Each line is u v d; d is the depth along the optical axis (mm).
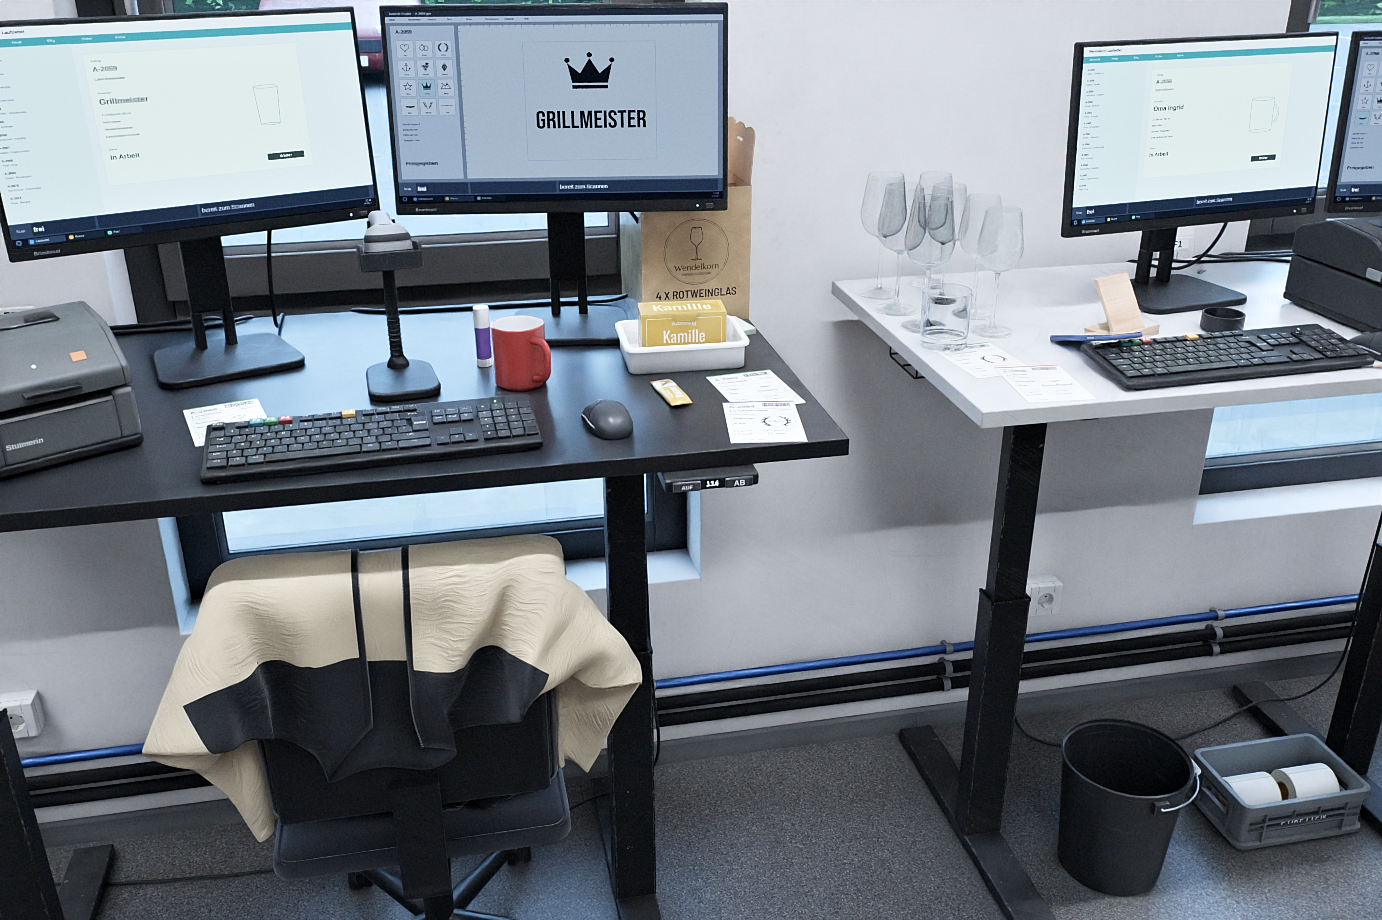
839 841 2590
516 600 1653
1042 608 2816
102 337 1635
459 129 1958
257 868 2525
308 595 1605
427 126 1954
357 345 2053
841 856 2549
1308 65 2173
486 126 1958
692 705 2732
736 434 1696
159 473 1591
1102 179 2109
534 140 1969
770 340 2463
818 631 2776
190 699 1554
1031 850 2563
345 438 1630
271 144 1875
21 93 1690
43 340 1601
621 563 2099
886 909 2414
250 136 1856
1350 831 2589
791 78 2260
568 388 1865
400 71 1925
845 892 2456
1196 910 2408
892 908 2416
